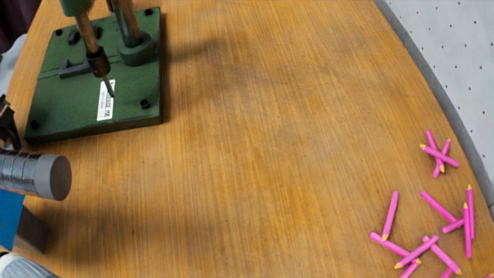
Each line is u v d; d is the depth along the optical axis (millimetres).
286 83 544
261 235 409
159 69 541
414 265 370
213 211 427
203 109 518
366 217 417
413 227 406
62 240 400
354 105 518
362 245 397
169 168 463
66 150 480
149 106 494
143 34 545
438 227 403
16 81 570
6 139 435
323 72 557
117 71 538
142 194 441
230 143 484
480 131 384
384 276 373
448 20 410
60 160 233
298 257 392
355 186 442
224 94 534
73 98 509
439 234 397
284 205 430
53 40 597
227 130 496
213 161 468
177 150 479
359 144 479
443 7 414
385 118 503
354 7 661
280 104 521
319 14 645
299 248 398
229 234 410
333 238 404
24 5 1453
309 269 383
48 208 426
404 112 509
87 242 401
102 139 491
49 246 394
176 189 445
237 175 456
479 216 405
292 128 496
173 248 400
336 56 578
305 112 512
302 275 379
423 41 484
